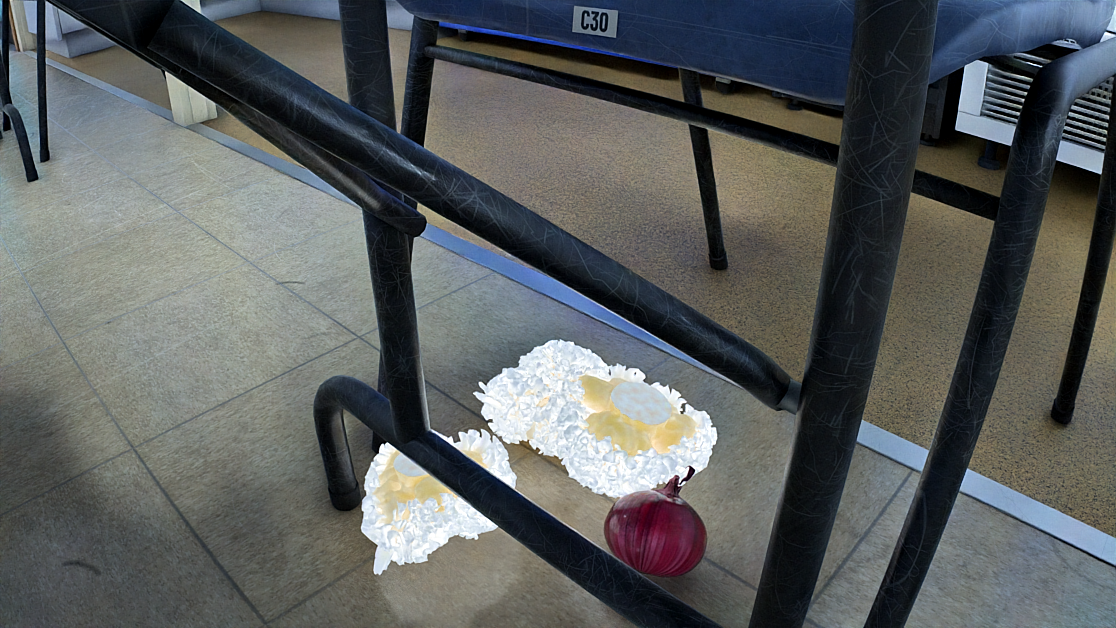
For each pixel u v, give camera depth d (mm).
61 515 672
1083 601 551
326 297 1032
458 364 891
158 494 704
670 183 1353
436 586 616
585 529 668
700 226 1197
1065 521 628
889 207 229
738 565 625
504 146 1539
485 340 933
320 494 709
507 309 994
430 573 628
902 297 998
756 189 1326
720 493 701
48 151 1639
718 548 643
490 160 1471
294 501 701
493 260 1105
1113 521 623
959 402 341
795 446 288
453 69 2130
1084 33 387
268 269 1108
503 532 668
